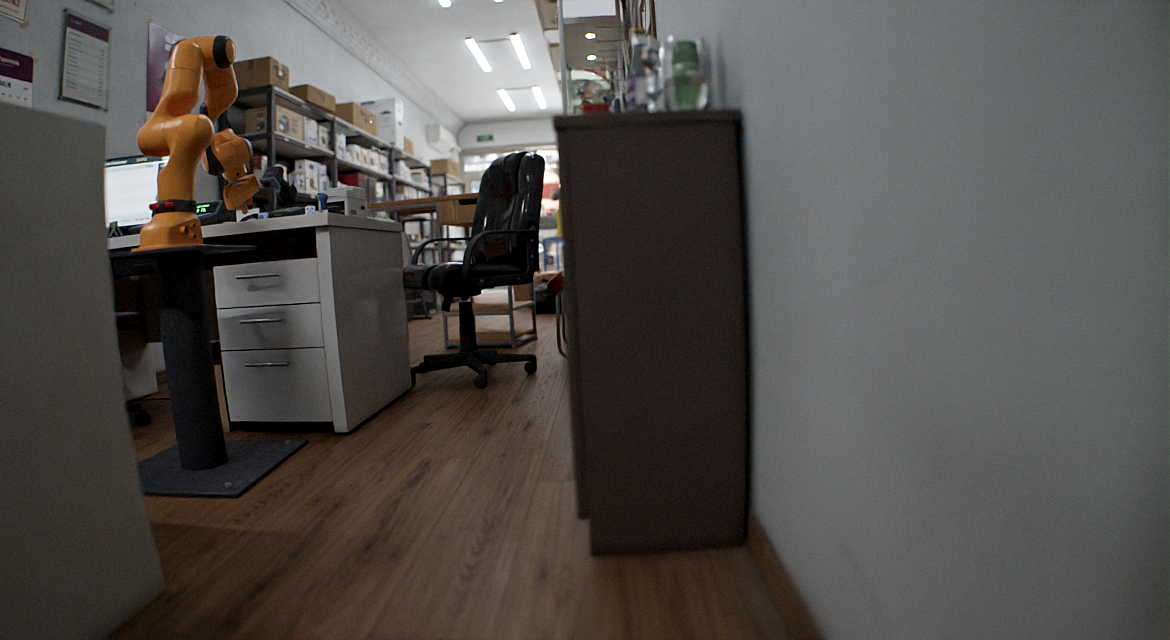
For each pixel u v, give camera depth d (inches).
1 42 68.66
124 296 95.17
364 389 81.43
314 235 89.36
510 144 411.97
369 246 85.93
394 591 37.09
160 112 56.18
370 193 206.78
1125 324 9.08
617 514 41.42
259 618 32.72
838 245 24.10
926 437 17.19
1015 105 11.87
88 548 28.43
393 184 230.11
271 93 135.56
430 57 264.70
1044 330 11.57
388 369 91.63
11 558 22.59
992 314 13.62
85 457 29.40
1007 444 12.99
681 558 40.74
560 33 137.12
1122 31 8.23
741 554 40.55
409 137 302.85
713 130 38.84
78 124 29.34
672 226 39.48
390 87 272.38
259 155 145.77
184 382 57.89
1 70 69.55
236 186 77.33
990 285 13.65
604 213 39.44
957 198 14.89
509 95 344.54
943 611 15.55
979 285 14.15
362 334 81.97
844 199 23.06
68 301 28.99
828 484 26.11
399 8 205.37
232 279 73.31
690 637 31.26
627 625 32.91
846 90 21.68
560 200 39.46
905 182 17.84
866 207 21.02
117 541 31.05
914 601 17.43
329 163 184.91
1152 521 8.17
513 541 44.70
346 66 219.61
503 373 114.85
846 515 23.84
